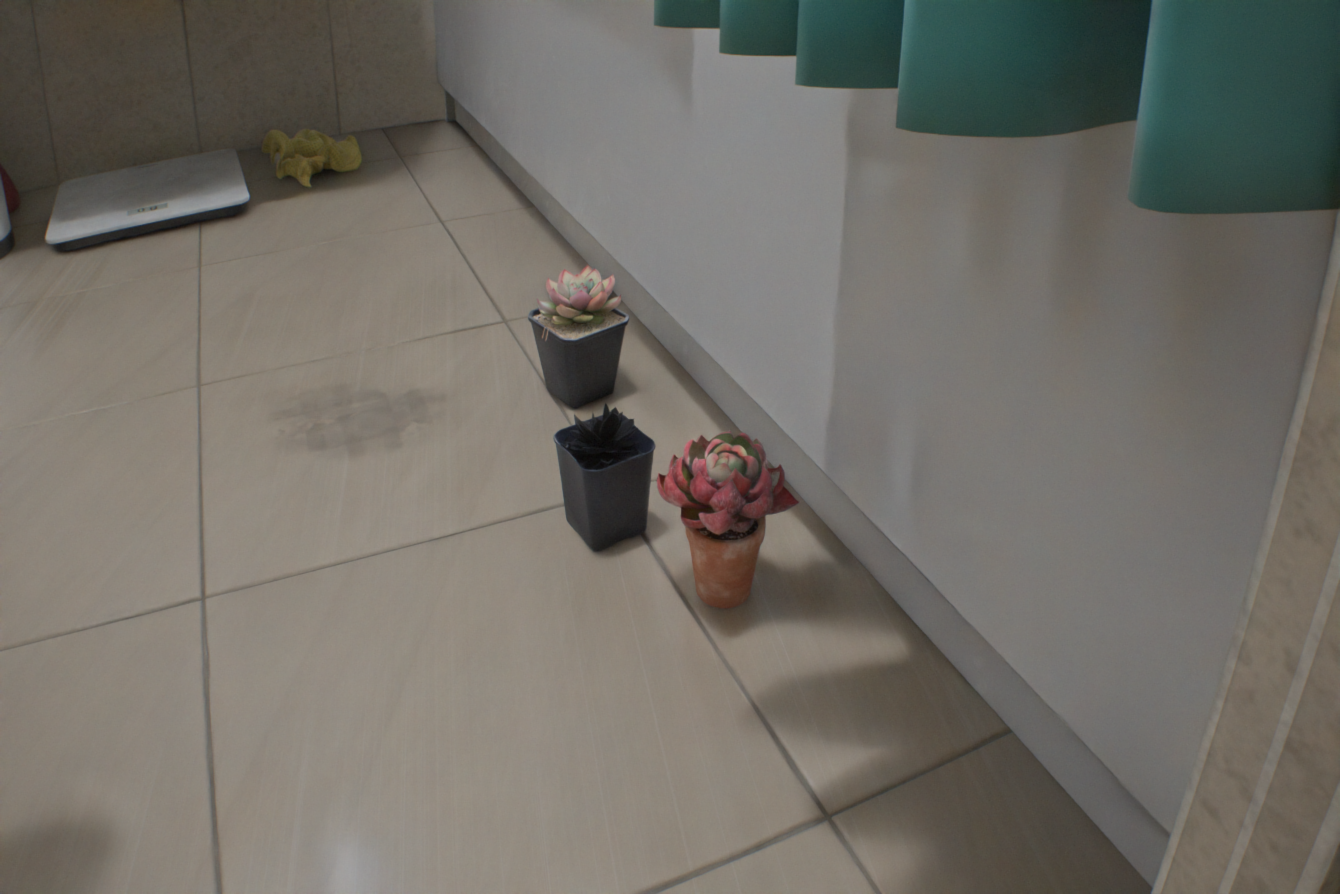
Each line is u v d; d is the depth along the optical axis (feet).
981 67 0.977
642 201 3.124
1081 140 1.449
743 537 2.231
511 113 4.398
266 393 3.110
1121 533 1.499
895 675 2.108
